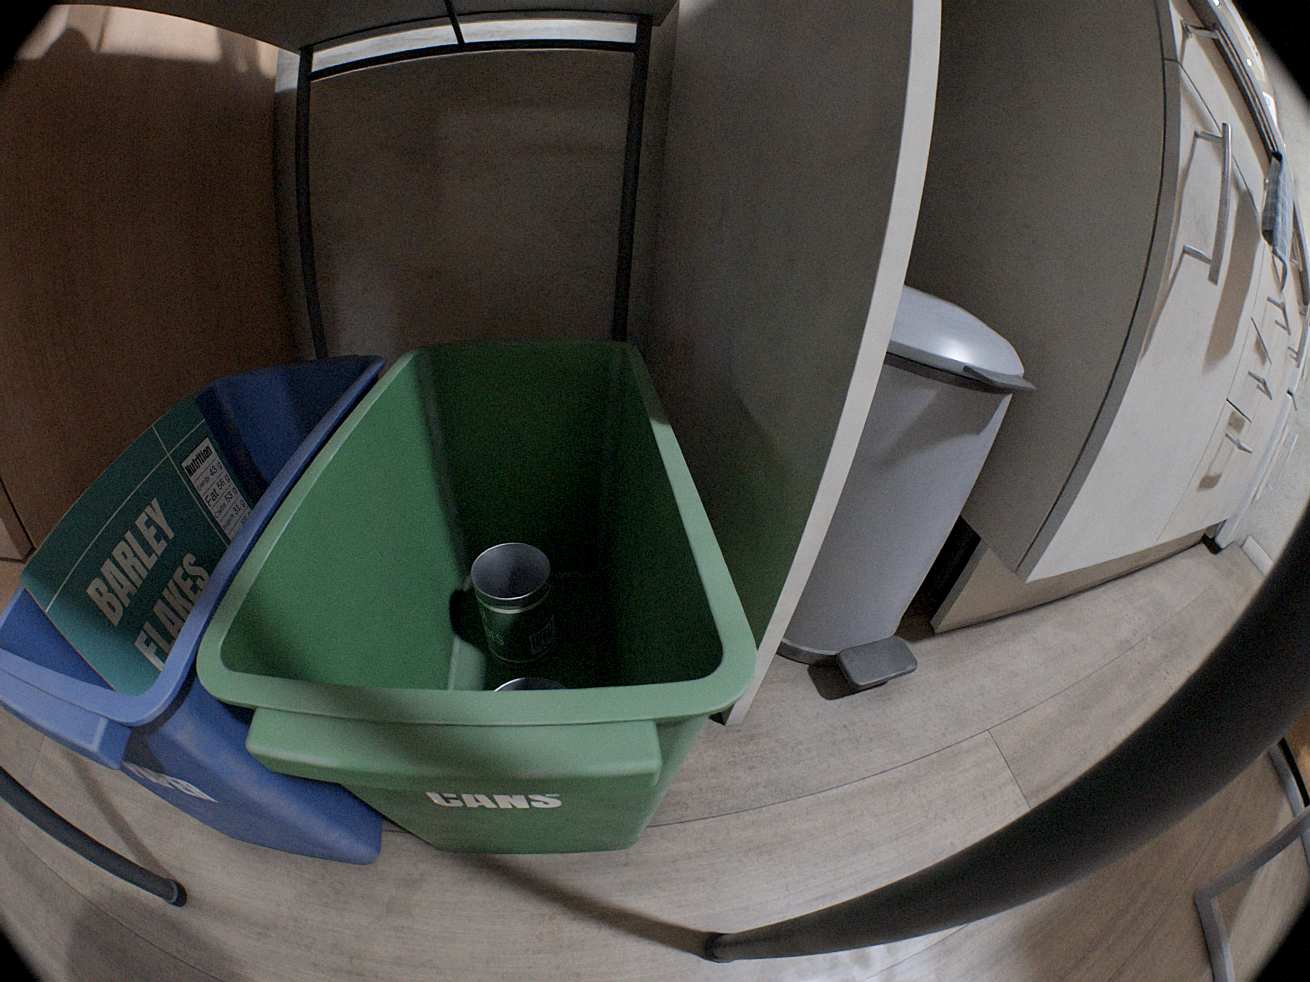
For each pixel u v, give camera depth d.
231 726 0.145
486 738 0.125
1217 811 0.198
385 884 0.260
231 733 0.144
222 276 0.407
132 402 0.281
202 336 0.391
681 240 0.525
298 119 0.392
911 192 0.166
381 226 0.578
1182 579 0.639
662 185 0.606
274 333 0.566
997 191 0.355
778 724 0.431
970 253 0.424
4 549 0.119
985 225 0.389
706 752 0.404
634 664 0.344
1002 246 0.373
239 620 0.142
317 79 0.369
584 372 0.439
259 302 0.509
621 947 0.251
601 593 0.554
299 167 0.438
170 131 0.212
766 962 0.240
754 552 0.359
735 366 0.383
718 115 0.359
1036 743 0.386
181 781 0.141
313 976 0.170
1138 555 0.626
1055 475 0.353
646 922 0.270
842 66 0.170
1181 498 0.418
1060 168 0.262
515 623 0.412
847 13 0.147
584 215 0.635
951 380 0.293
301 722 0.115
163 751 0.117
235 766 0.142
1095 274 0.266
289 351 0.620
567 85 0.504
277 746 0.106
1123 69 0.127
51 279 0.130
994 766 0.371
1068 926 0.194
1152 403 0.277
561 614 0.523
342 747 0.112
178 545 0.264
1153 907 0.153
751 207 0.319
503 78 0.479
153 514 0.239
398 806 0.205
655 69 0.504
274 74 0.346
